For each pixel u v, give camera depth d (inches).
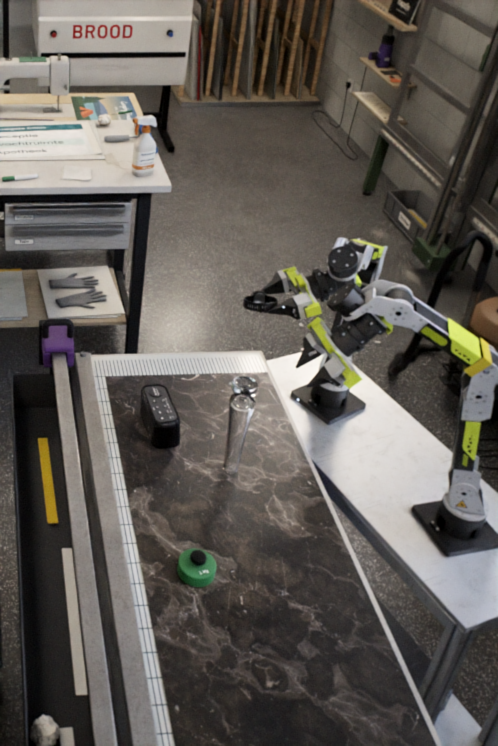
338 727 55.94
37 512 80.13
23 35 314.01
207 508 71.99
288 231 187.82
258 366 88.86
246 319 158.56
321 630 62.11
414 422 87.55
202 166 216.71
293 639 61.45
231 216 193.59
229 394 84.78
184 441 78.95
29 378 90.42
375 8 204.48
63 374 82.06
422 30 182.52
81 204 129.22
